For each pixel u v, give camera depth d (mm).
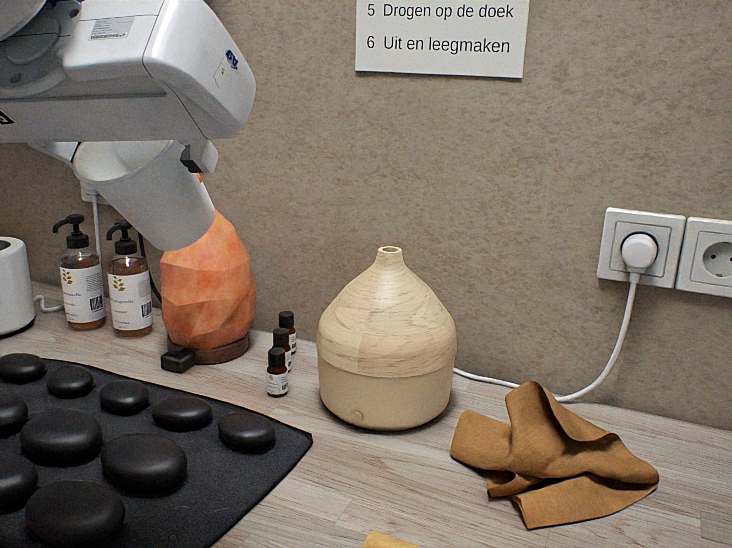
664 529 624
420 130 848
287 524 618
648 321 803
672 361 805
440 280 896
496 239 849
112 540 576
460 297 891
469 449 706
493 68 788
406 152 864
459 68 803
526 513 622
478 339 898
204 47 336
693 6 694
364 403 747
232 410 781
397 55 829
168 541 580
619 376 836
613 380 840
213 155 434
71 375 800
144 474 620
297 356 944
